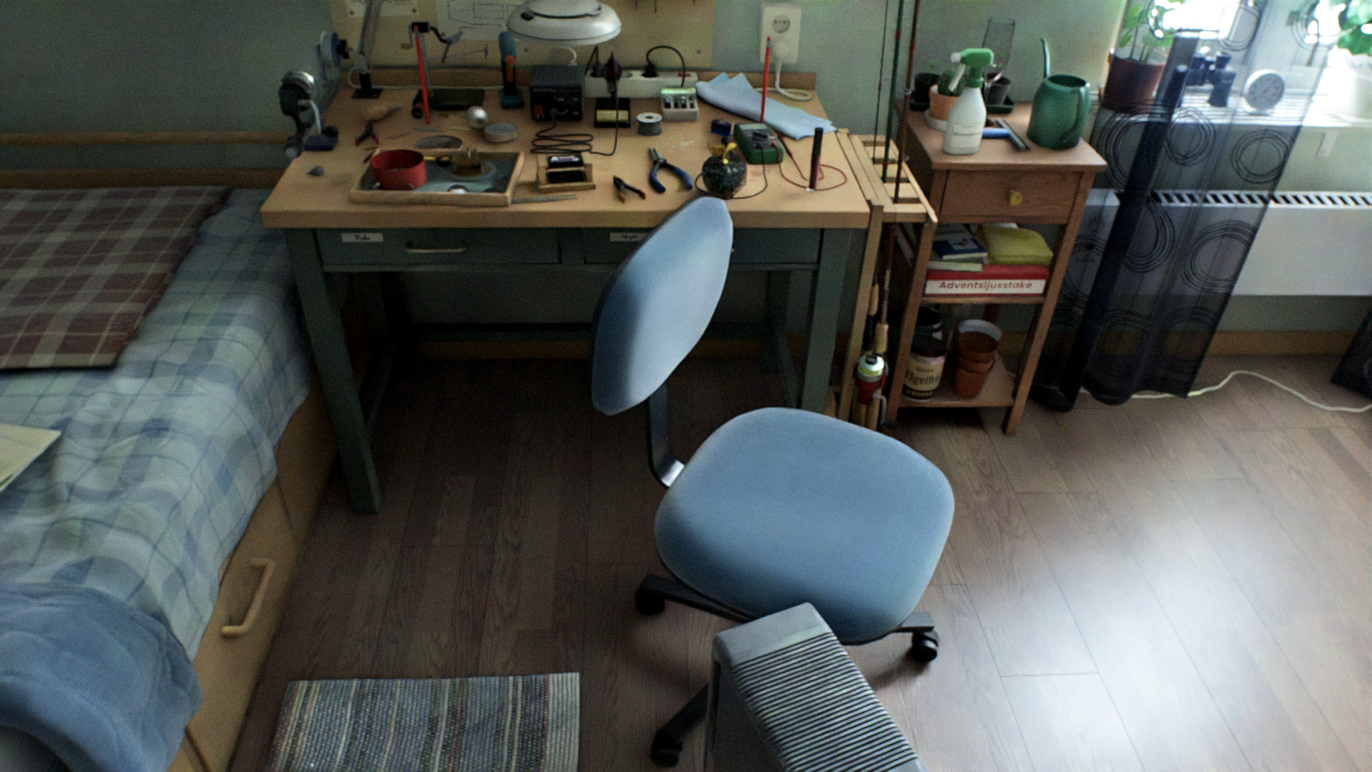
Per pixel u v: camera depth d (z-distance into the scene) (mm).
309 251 1648
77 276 1723
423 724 1633
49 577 1182
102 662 1083
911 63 1539
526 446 2233
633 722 1657
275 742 1593
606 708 1678
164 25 1956
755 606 1339
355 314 2329
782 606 1328
